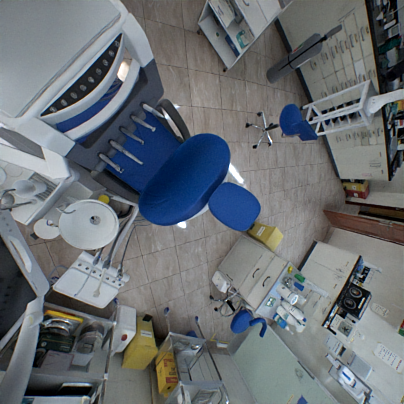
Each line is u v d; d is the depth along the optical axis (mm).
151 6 1157
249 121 1821
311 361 2268
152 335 1508
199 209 653
